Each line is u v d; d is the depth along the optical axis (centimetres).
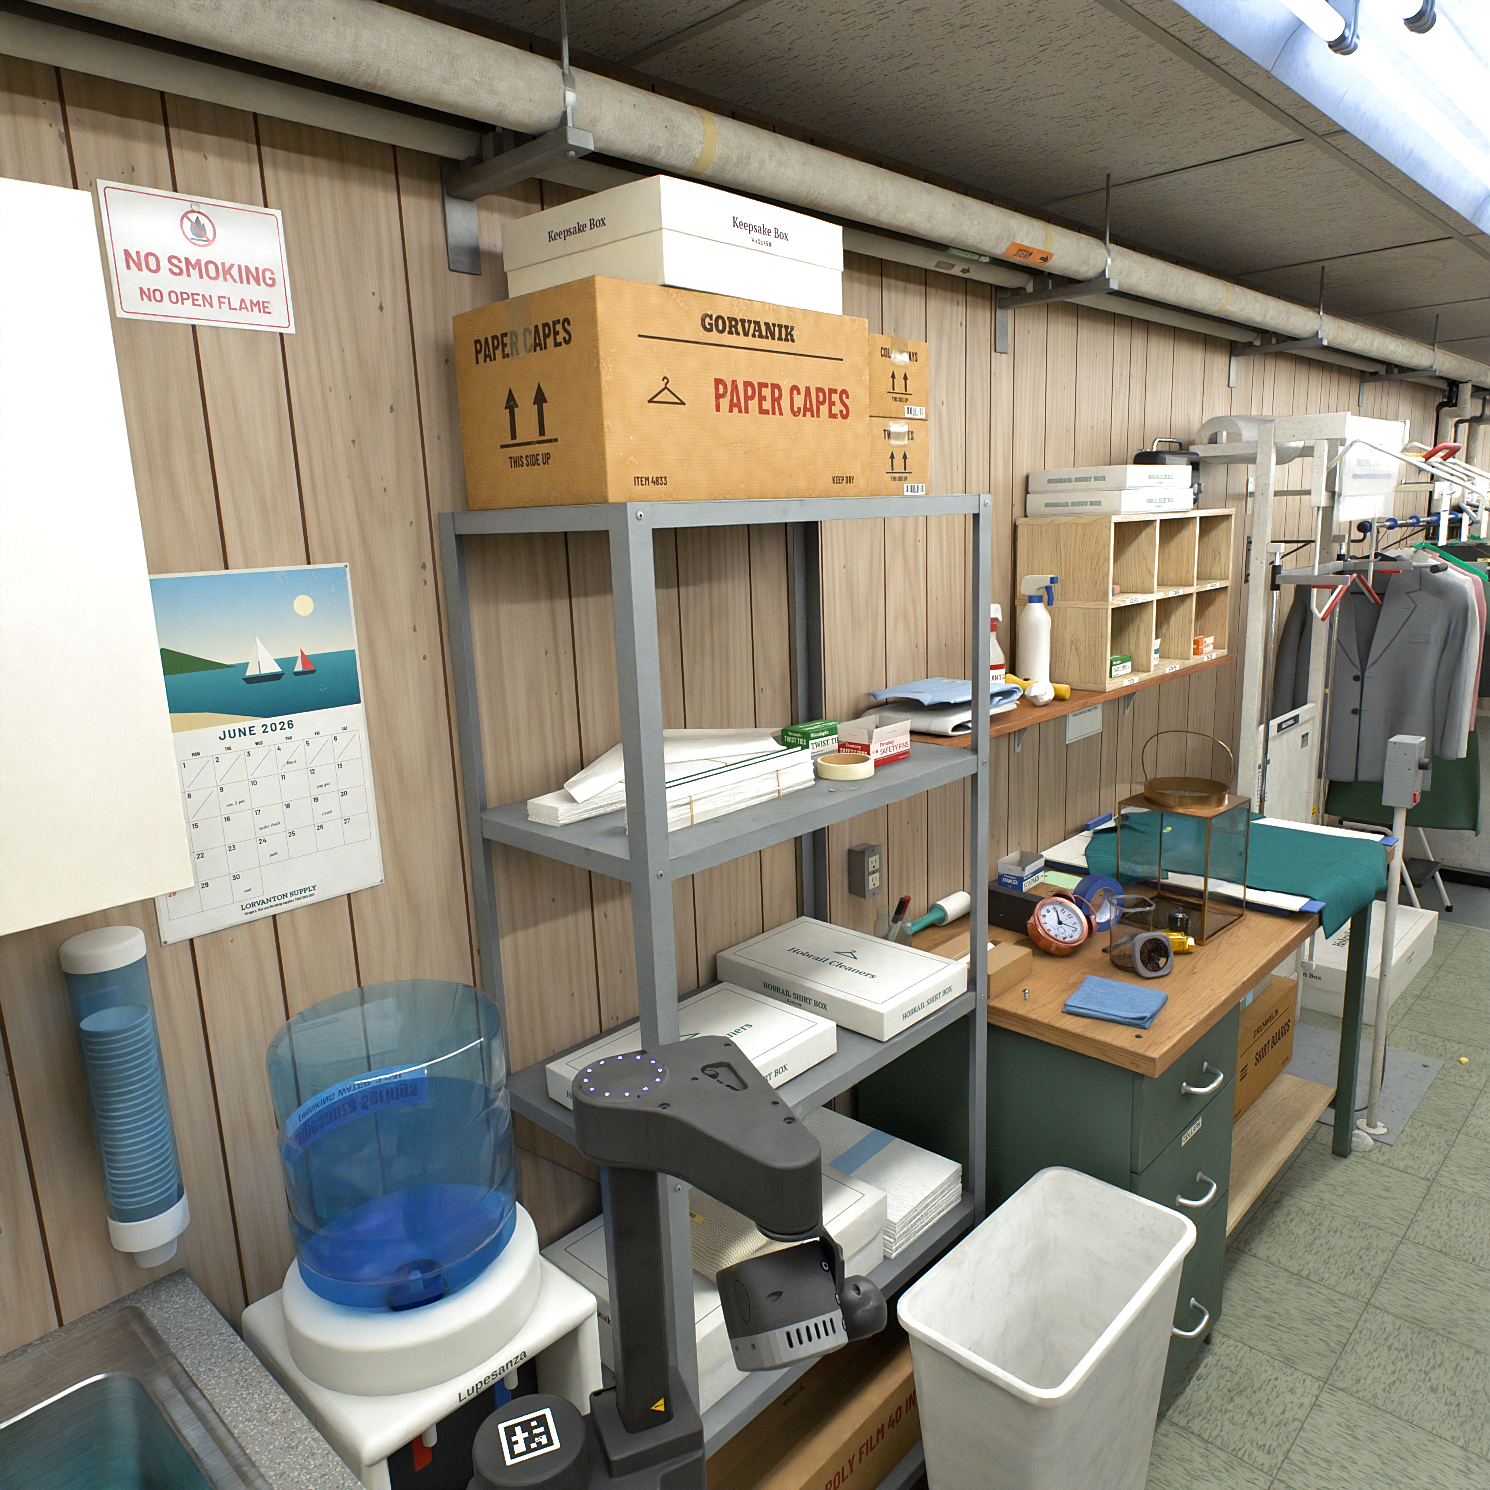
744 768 154.8
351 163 136.2
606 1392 88.6
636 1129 76.4
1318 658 351.6
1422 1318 242.5
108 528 94.9
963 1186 219.2
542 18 145.7
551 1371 138.3
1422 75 166.2
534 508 133.9
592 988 181.1
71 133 114.6
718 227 132.7
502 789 163.5
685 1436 84.0
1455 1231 270.5
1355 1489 201.6
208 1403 114.9
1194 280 258.3
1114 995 202.0
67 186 114.9
